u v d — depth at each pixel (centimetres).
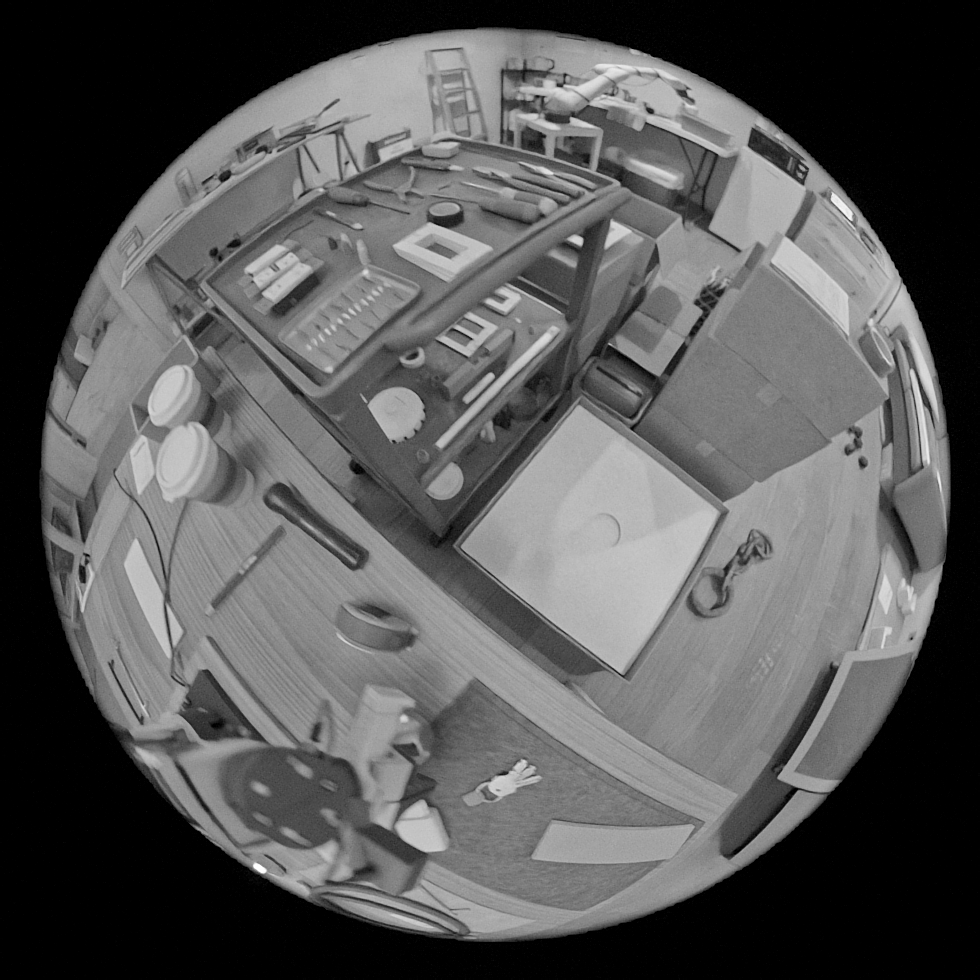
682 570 93.2
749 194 127.6
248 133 78.4
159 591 33.7
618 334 114.5
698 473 102.7
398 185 47.3
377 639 28.5
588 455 105.0
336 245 40.5
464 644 34.0
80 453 105.3
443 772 29.0
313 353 33.7
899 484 95.2
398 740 26.3
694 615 103.1
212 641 32.6
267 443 41.7
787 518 113.2
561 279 79.8
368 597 35.5
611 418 104.7
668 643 100.5
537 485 102.0
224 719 27.5
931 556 68.3
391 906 19.3
